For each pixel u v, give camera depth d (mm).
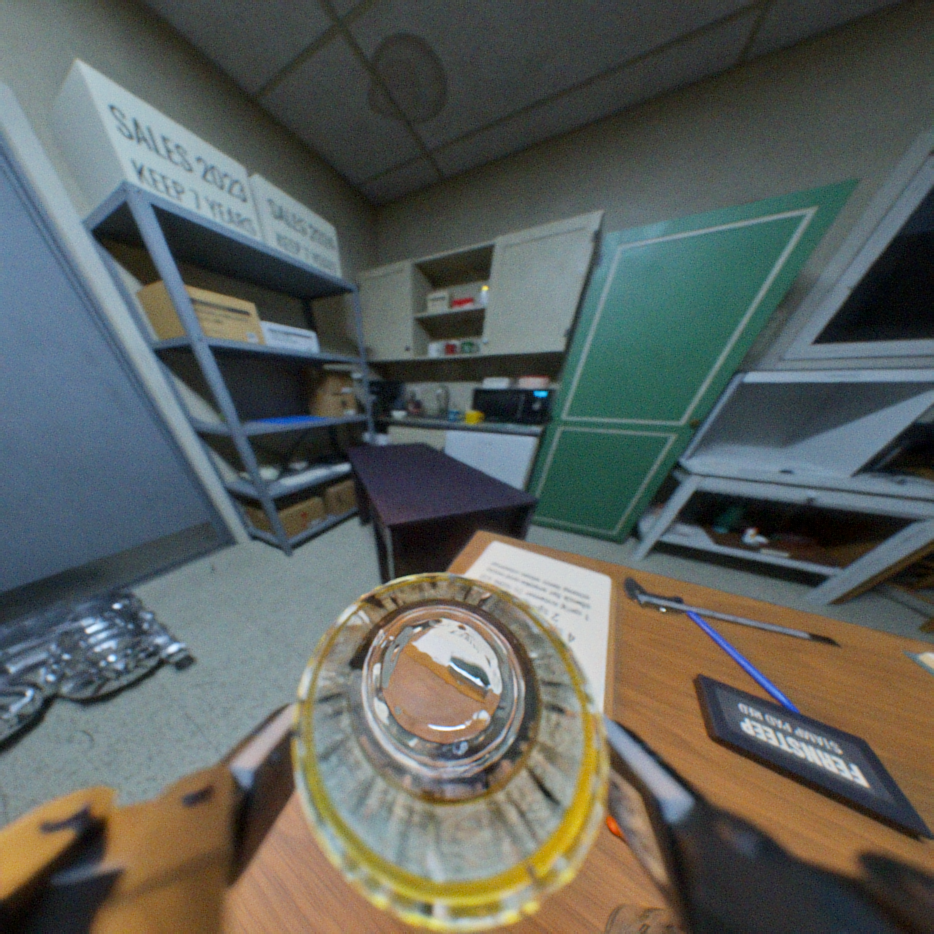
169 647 827
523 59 950
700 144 1082
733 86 991
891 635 347
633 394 1230
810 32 875
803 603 1202
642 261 1013
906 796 209
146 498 1248
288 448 1727
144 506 1251
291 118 1162
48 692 777
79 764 676
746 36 885
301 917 160
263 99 1086
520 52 931
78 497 1066
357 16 840
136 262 963
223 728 749
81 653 738
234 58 952
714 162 1088
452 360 1906
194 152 780
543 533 1777
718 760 229
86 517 1102
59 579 1091
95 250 874
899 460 1254
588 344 1212
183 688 848
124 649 794
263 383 1469
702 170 1109
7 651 750
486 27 867
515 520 895
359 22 857
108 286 919
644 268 1020
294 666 917
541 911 162
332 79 1015
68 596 1128
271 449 1629
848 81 898
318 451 1946
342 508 1804
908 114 881
